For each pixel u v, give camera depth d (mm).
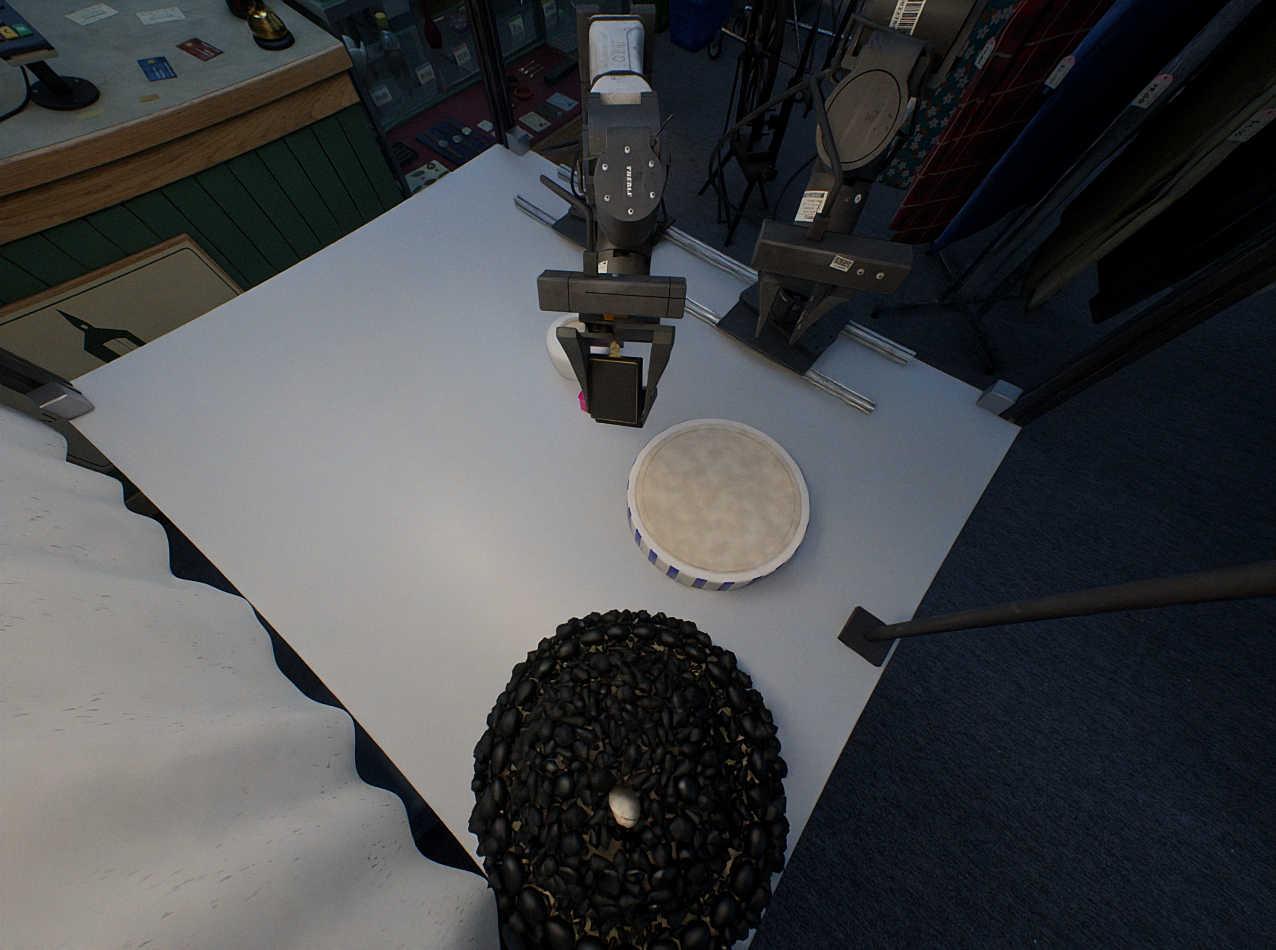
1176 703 1410
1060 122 1209
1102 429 1810
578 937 435
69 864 289
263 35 1116
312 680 1389
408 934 401
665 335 409
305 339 841
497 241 965
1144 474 1729
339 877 408
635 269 425
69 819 296
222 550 670
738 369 829
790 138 2621
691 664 535
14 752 303
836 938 1166
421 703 586
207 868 332
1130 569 1577
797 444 761
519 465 737
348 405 782
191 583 616
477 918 457
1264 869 1263
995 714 1380
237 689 508
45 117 989
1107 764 1339
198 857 339
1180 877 1246
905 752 1332
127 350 1210
